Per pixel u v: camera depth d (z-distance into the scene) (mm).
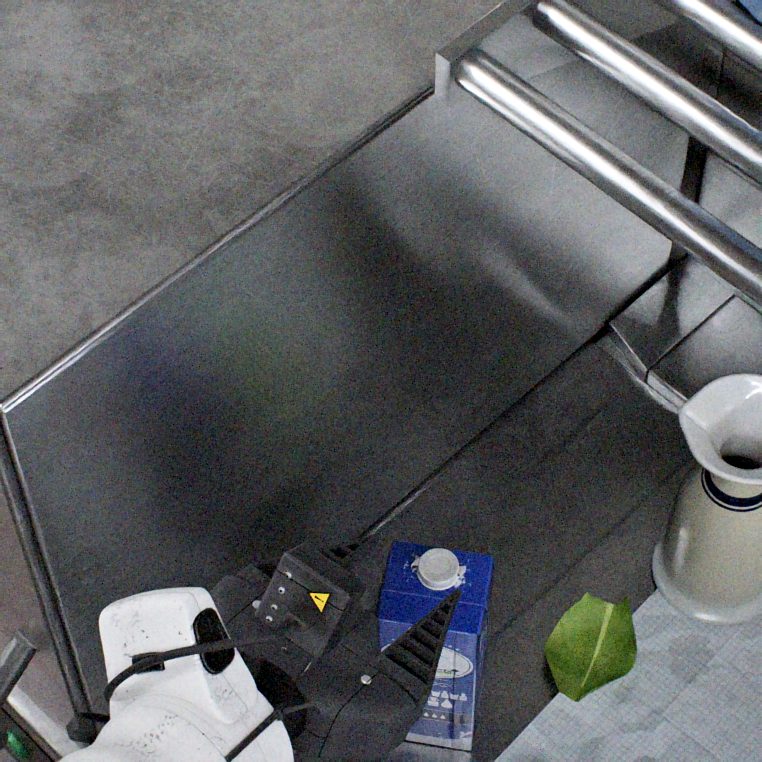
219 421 1429
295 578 1040
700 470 1613
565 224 1658
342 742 1078
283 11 1407
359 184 1370
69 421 1283
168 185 1319
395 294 1510
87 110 1356
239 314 1358
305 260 1379
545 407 1819
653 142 1688
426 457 1741
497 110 1170
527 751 1630
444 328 1609
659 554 1719
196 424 1407
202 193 1314
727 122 1147
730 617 1686
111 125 1348
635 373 1839
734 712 1648
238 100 1360
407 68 1375
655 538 1741
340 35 1393
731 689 1659
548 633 1691
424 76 1371
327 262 1404
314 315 1437
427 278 1533
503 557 1732
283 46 1388
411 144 1390
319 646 1041
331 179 1339
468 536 1744
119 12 1407
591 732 1639
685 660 1674
